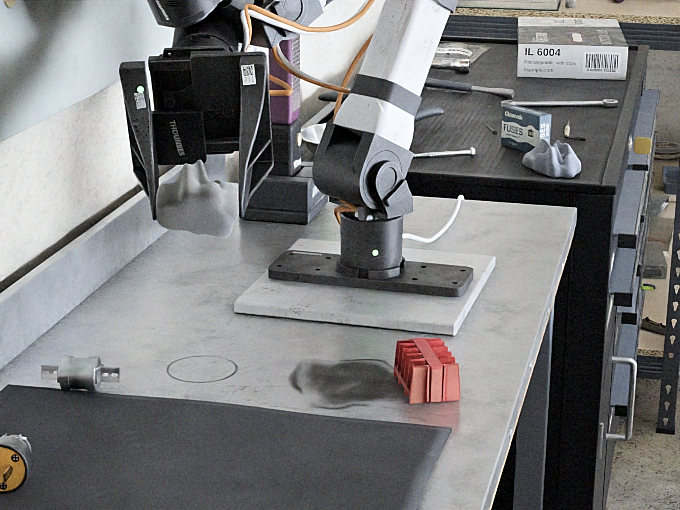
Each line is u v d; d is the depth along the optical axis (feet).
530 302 4.868
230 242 5.457
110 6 4.797
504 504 6.696
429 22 4.768
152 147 3.879
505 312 4.776
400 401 4.091
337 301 4.739
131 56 5.013
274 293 4.806
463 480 3.637
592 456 6.515
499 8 10.048
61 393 4.094
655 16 9.832
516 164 6.570
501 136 6.890
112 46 4.841
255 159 3.941
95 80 4.725
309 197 5.633
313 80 4.905
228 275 5.100
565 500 6.608
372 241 4.820
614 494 9.764
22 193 4.528
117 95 5.221
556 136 7.078
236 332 4.582
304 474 3.642
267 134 4.004
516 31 10.069
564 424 6.501
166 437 3.839
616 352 8.247
